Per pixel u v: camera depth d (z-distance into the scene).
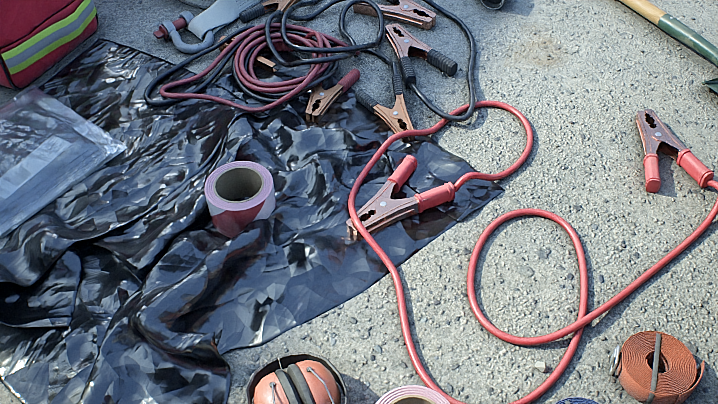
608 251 1.202
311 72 1.442
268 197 1.209
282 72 1.529
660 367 1.057
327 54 1.493
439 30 1.620
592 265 1.184
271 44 1.524
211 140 1.382
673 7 1.662
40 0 1.467
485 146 1.373
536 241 1.220
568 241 1.218
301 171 1.296
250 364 1.081
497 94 1.471
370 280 1.176
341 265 1.194
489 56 1.554
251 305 1.148
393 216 1.239
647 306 1.129
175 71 1.547
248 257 1.177
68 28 1.538
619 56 1.545
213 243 1.228
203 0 1.681
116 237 1.231
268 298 1.157
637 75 1.502
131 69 1.556
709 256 1.190
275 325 1.124
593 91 1.471
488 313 1.129
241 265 1.170
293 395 0.957
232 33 1.560
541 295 1.148
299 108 1.449
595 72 1.511
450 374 1.062
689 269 1.173
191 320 1.102
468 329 1.111
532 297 1.146
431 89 1.486
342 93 1.479
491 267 1.187
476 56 1.555
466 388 1.046
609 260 1.190
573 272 1.176
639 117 1.380
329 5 1.658
